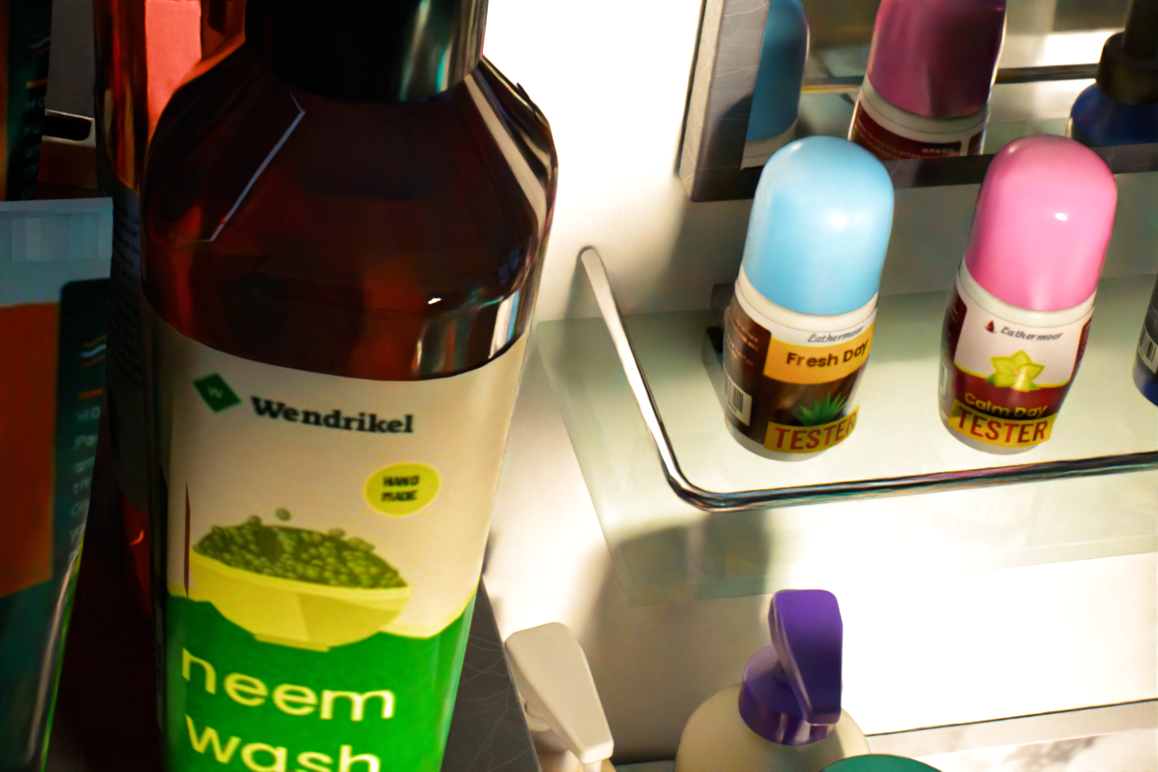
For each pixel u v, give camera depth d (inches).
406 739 19.10
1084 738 46.39
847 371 37.00
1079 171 36.38
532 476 41.42
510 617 42.89
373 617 18.25
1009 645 45.69
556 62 37.55
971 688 46.06
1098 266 36.89
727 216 39.57
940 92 38.17
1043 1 37.72
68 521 15.87
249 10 16.86
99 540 23.49
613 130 38.35
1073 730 46.47
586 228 39.15
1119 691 46.94
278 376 17.12
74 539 15.97
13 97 17.55
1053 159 36.52
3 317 15.11
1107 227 36.59
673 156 38.80
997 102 38.48
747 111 37.72
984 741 46.12
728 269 40.09
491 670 22.81
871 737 45.99
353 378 17.06
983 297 37.12
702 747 41.16
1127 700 47.12
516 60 37.39
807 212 35.72
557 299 39.72
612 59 37.71
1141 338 39.41
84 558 23.32
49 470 15.64
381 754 19.07
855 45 37.44
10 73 17.47
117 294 20.97
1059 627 45.72
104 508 23.78
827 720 38.97
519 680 38.88
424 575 18.14
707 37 37.38
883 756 36.97
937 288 41.14
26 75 17.51
